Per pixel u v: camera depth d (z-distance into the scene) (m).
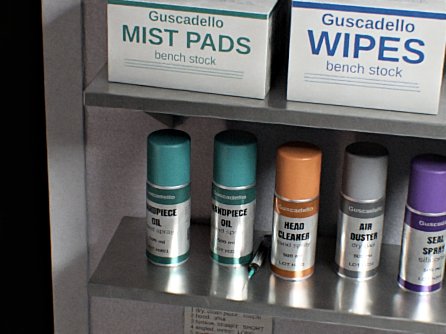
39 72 5.929
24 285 4.756
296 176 1.637
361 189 1.651
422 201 1.623
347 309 1.644
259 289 1.686
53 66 1.787
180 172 1.675
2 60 5.346
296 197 1.651
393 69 1.506
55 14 1.750
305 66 1.527
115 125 1.820
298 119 1.525
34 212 5.338
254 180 1.700
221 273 1.724
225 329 1.941
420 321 1.623
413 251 1.659
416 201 1.629
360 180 1.645
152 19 1.542
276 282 1.706
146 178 1.705
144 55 1.566
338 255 1.716
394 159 1.766
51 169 1.864
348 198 1.667
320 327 1.914
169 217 1.698
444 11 1.467
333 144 1.772
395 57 1.499
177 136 1.681
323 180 1.801
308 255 1.698
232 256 1.731
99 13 1.746
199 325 1.947
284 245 1.687
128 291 1.682
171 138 1.673
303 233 1.676
